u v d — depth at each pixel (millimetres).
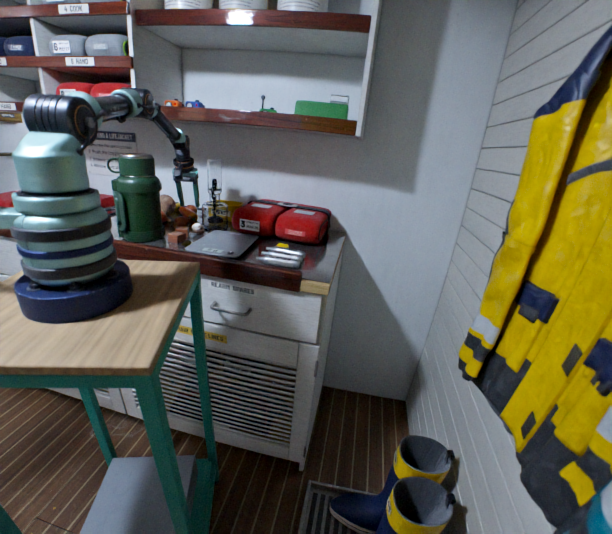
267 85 1062
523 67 765
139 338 416
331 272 829
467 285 984
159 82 981
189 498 792
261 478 1073
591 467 305
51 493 904
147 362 375
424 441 825
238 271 773
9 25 923
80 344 386
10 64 902
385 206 1166
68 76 1001
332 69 1007
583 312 367
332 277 808
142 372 369
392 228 1194
